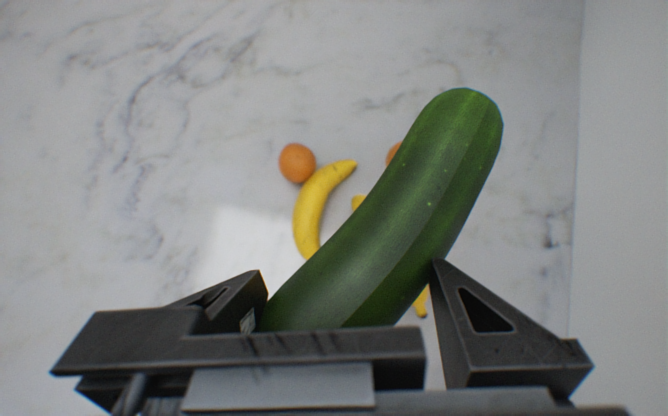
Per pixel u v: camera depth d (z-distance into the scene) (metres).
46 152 0.421
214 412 0.062
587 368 0.080
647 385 0.255
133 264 0.376
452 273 0.111
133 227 0.390
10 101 0.445
